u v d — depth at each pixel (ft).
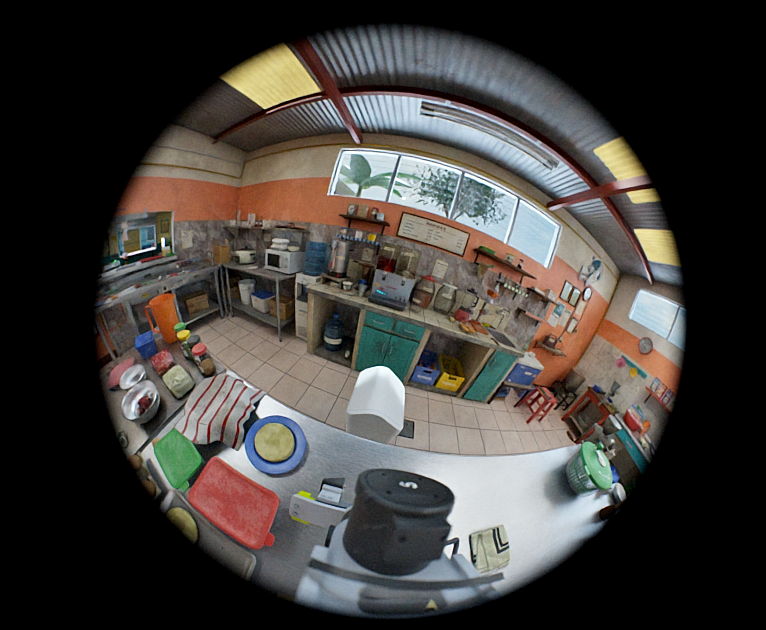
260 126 2.532
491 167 3.864
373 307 4.828
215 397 0.943
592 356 5.192
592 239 3.616
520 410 5.752
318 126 3.387
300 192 5.282
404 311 5.085
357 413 2.255
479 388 5.566
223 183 4.065
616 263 3.297
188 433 0.523
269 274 5.141
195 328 4.513
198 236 4.176
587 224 3.246
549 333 6.050
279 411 1.360
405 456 1.323
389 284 5.181
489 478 1.101
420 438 4.155
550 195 3.567
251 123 2.156
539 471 1.057
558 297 5.283
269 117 2.202
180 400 0.791
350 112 2.735
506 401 6.251
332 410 4.338
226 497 0.349
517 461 1.261
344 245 4.885
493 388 5.456
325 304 6.223
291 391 4.404
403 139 3.945
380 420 2.254
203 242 4.618
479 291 6.014
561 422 4.949
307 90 1.469
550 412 5.673
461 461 1.316
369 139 4.063
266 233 6.232
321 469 1.007
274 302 6.077
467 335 4.719
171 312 1.162
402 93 1.688
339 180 9.311
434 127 3.053
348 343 7.348
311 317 5.470
